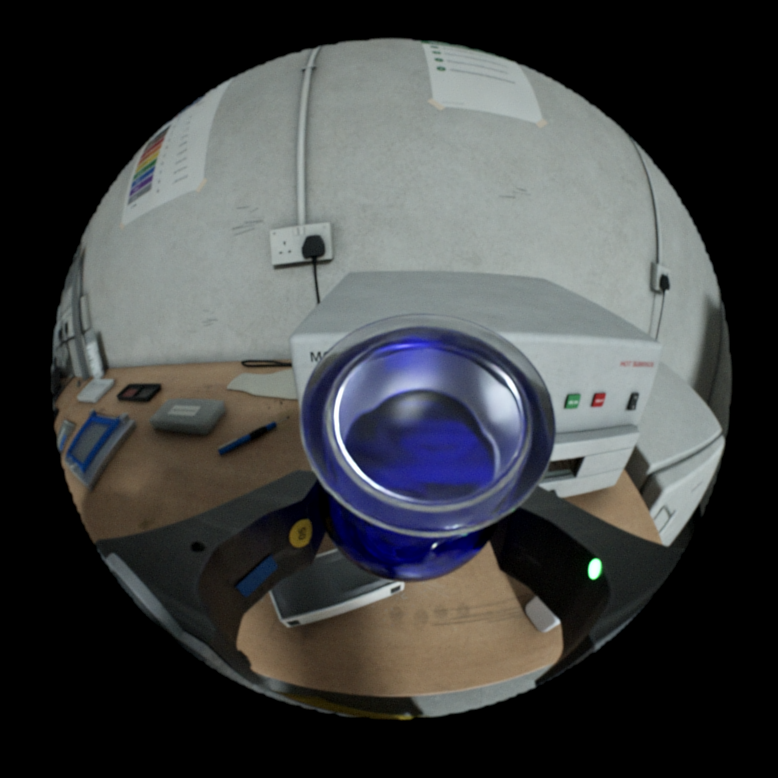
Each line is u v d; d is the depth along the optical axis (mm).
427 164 580
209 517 61
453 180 597
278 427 532
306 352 263
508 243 664
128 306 720
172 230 624
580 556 52
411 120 521
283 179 592
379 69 428
